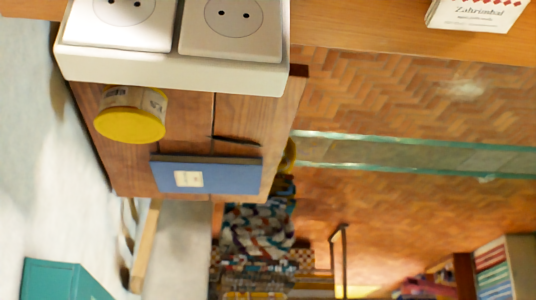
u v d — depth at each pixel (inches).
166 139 43.46
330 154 119.45
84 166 43.93
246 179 49.40
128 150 45.40
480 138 112.28
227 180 49.58
